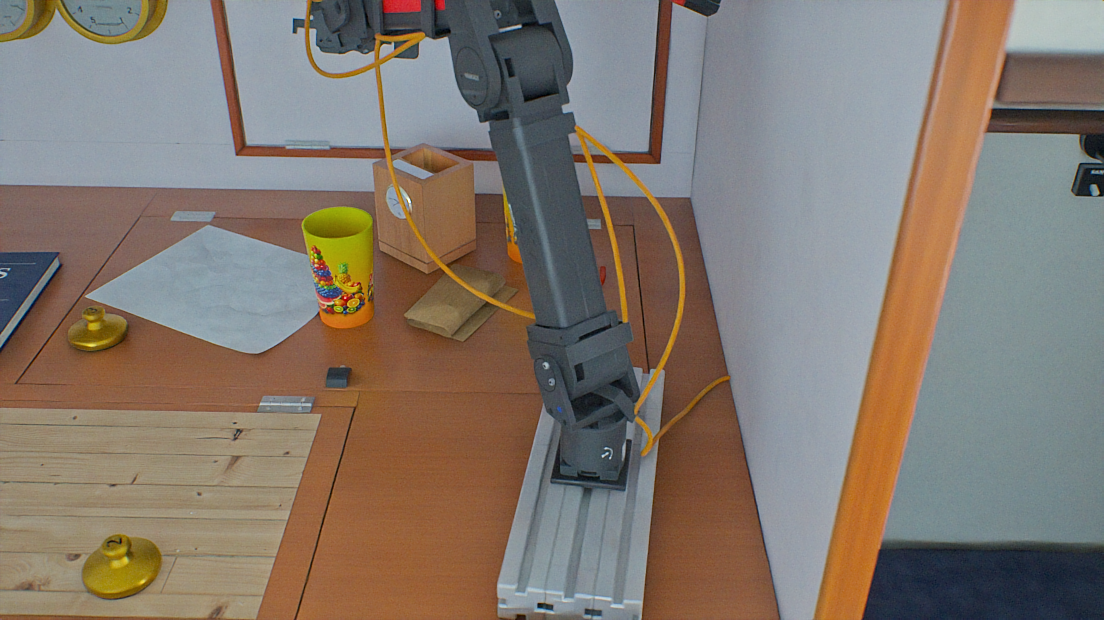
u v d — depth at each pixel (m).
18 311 1.248
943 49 0.534
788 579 0.866
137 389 1.144
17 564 0.926
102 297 1.300
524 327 1.259
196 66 1.460
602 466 0.956
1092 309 1.576
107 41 1.396
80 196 1.532
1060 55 0.540
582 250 0.907
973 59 0.536
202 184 1.558
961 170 0.569
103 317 1.232
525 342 1.232
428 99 1.479
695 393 1.154
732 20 1.210
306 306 1.290
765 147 0.999
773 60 0.969
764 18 1.017
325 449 1.065
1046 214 1.491
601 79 1.460
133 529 0.965
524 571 0.885
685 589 0.915
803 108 0.845
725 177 1.239
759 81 1.036
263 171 1.546
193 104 1.490
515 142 0.867
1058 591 1.713
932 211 0.583
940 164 0.568
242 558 0.937
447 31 0.936
